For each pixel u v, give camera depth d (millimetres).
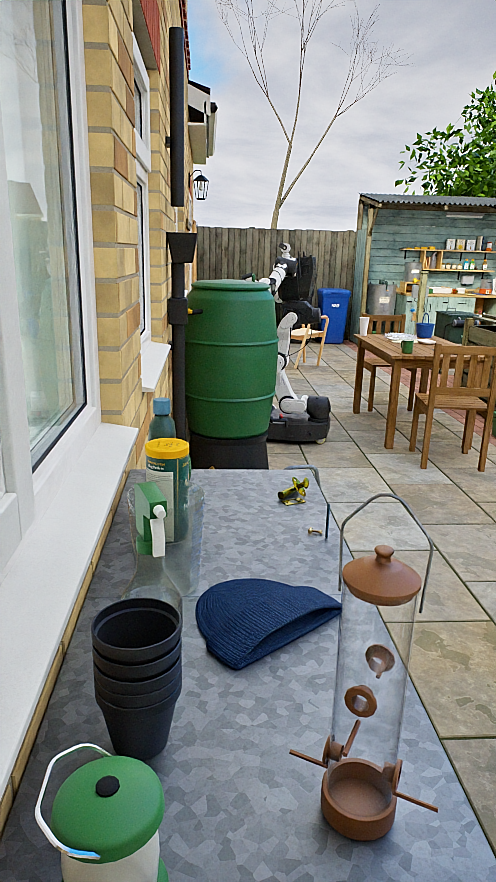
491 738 1865
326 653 847
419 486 3887
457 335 7470
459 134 11214
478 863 559
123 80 1383
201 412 3474
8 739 514
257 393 3436
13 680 580
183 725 711
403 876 545
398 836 583
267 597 915
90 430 1274
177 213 4954
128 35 1471
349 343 10113
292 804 613
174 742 686
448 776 652
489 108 11918
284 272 4187
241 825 589
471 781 1704
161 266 2635
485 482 3992
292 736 700
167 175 2935
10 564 755
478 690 2064
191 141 6789
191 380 3446
